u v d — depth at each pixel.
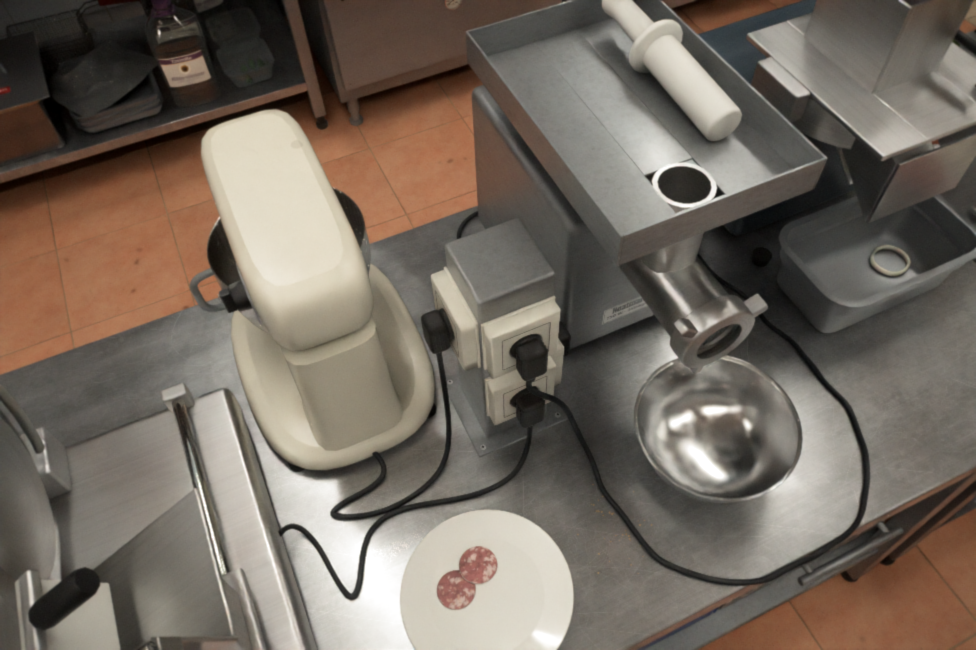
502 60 0.936
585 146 0.845
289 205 0.800
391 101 2.775
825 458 0.999
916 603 1.731
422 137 2.661
